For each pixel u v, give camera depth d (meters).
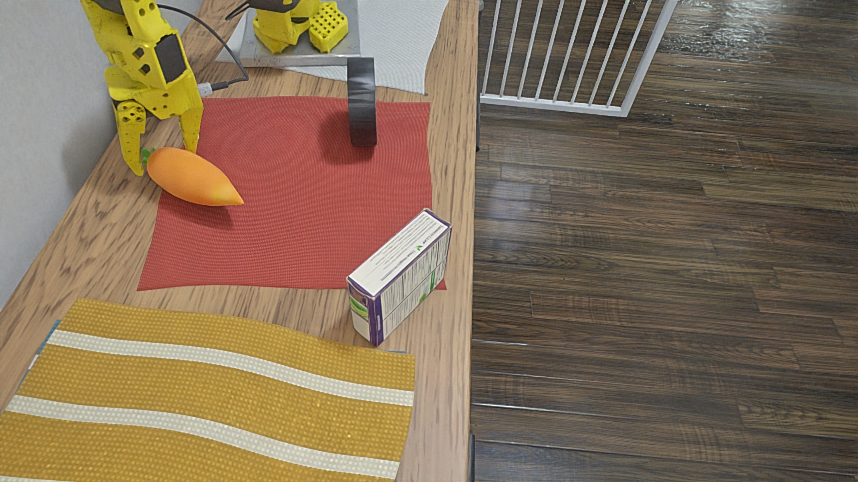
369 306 0.364
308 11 0.591
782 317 1.440
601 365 1.325
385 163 0.534
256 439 0.359
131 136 0.458
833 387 1.320
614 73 2.107
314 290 0.438
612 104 1.983
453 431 0.373
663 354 1.353
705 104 2.012
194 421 0.364
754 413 1.268
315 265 0.453
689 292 1.475
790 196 1.729
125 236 0.463
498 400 1.257
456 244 0.475
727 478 1.173
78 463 0.342
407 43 0.668
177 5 0.683
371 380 0.386
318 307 0.429
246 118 0.565
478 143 0.721
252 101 0.582
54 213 0.494
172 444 0.354
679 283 1.492
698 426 1.242
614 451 1.197
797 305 1.466
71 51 0.497
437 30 0.689
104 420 0.361
